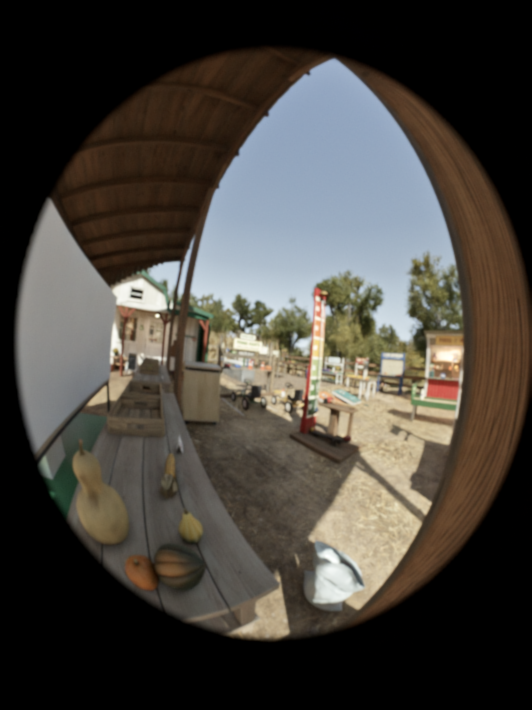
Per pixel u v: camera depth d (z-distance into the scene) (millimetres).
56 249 301
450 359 5072
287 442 2548
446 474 119
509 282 56
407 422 3259
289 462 1989
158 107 668
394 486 1322
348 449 2209
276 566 642
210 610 111
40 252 190
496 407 67
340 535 872
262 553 740
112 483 355
